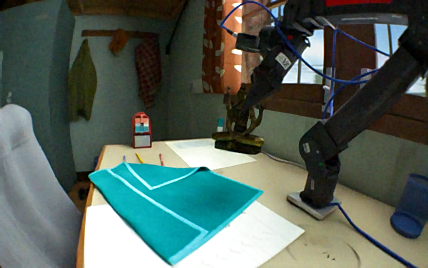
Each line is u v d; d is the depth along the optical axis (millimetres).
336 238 200
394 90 152
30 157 269
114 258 148
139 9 1379
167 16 1559
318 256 172
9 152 165
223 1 584
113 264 139
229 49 641
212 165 473
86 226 182
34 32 611
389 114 289
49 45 731
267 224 245
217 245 200
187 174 397
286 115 549
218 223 243
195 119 1202
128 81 1587
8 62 529
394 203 256
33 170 275
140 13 1400
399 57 136
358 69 321
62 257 236
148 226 213
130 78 1590
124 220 218
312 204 280
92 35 1227
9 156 163
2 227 90
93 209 222
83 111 1318
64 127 1190
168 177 368
